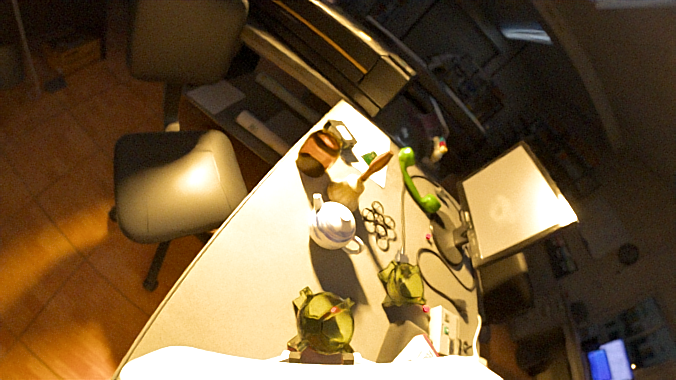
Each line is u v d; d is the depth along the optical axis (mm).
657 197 1578
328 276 383
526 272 769
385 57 720
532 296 698
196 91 1058
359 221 506
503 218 530
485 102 5458
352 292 393
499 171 626
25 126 486
